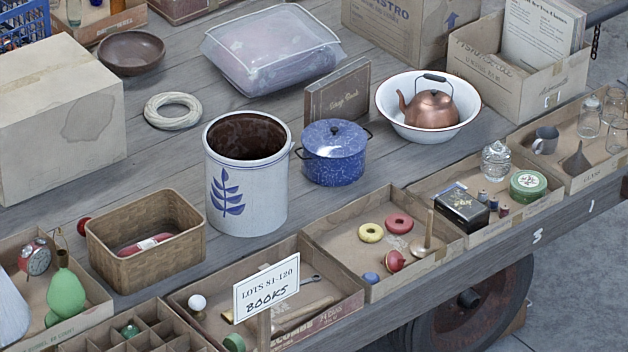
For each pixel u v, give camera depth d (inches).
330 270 197.00
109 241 201.05
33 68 210.86
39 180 208.97
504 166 216.13
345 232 205.20
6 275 188.08
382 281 194.20
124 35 234.41
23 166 206.09
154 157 216.74
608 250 252.28
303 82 230.88
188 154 217.39
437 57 234.98
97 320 188.49
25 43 237.33
